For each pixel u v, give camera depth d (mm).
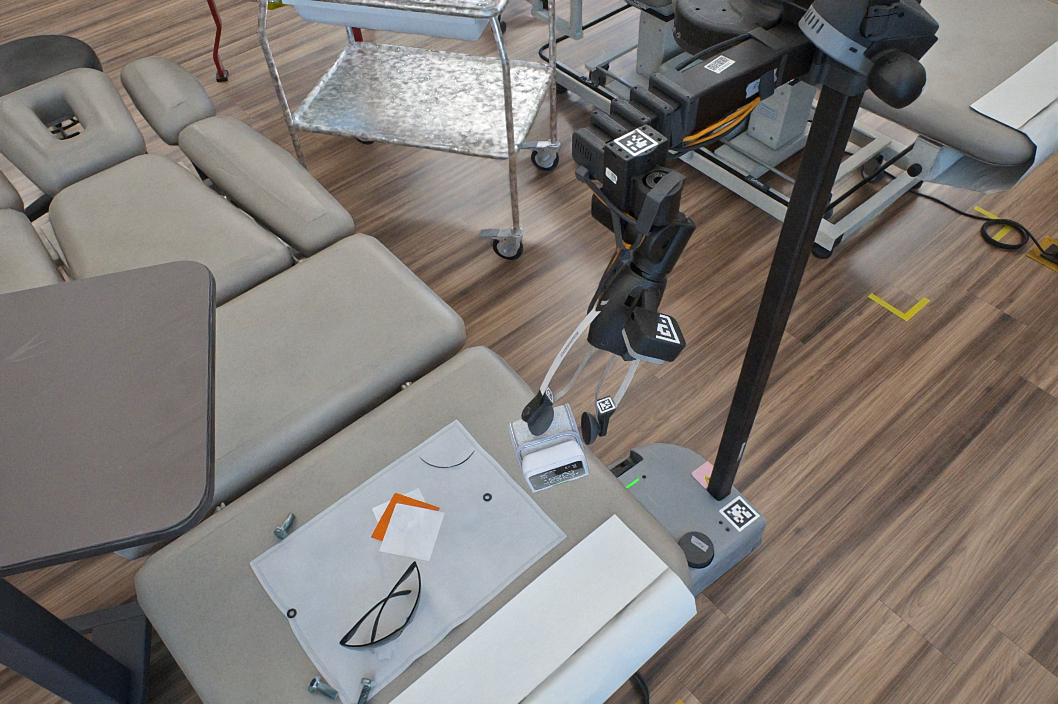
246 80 3030
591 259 2355
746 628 1653
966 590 1687
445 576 1132
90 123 1848
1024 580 1696
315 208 1645
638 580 1117
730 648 1629
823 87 925
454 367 1376
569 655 1056
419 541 1166
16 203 1775
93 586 1763
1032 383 2017
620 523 1173
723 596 1698
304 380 1367
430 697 1028
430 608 1099
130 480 821
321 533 1181
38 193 2643
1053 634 1623
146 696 1542
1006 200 2453
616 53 2814
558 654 1057
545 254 2375
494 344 2162
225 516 1210
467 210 2513
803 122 2489
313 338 1425
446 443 1273
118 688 1489
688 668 1607
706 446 1934
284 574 1143
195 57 3148
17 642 1208
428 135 2143
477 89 2273
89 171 1793
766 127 2456
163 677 1632
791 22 870
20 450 850
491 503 1203
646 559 1137
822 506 1822
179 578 1148
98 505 804
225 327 1451
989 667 1587
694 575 1568
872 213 2326
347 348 1408
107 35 3281
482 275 2329
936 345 2105
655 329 777
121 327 957
